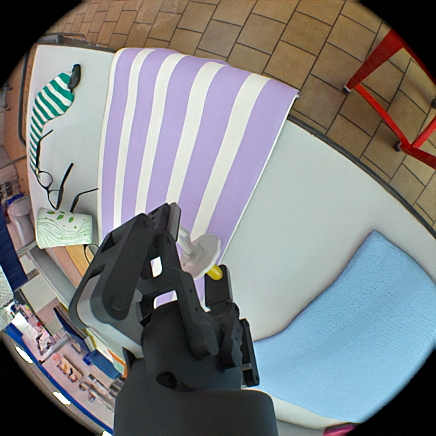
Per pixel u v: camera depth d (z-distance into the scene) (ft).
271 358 1.106
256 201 0.773
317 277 0.788
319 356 0.948
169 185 0.892
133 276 0.257
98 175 1.080
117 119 0.870
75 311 0.203
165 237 0.381
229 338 0.380
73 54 0.831
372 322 0.736
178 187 0.877
